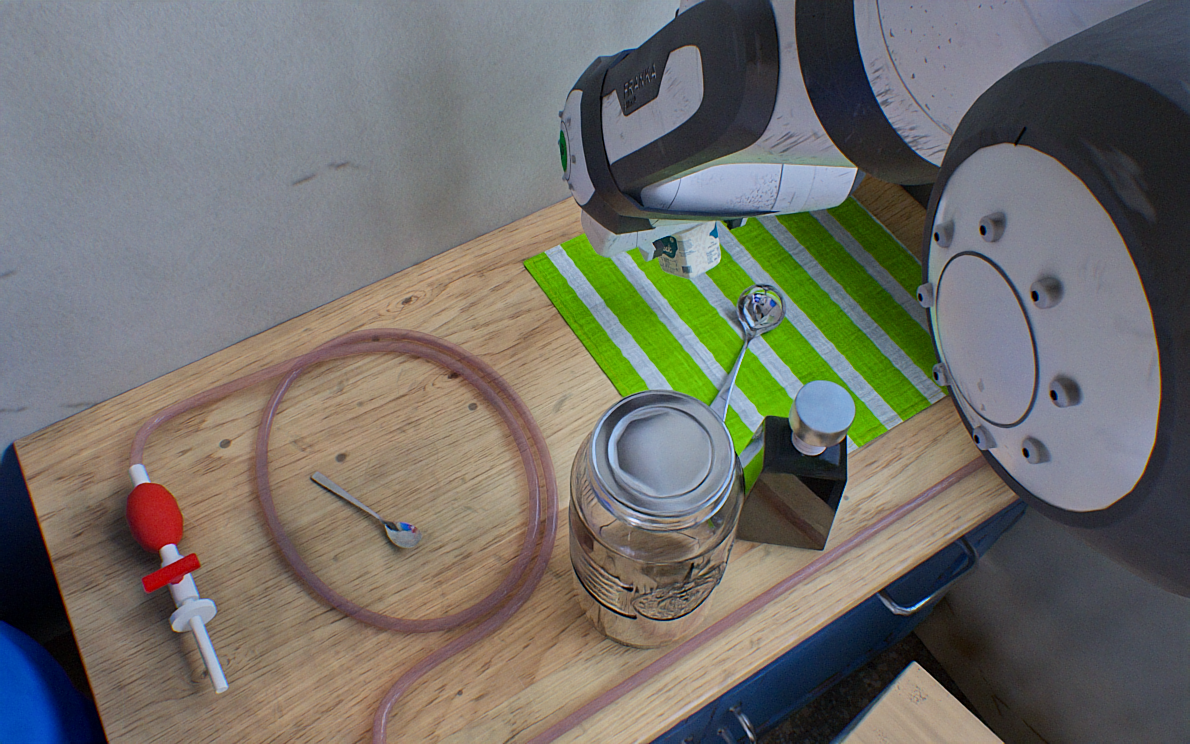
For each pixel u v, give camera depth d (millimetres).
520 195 917
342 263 853
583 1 779
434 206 863
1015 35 239
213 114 670
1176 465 140
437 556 743
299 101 701
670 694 688
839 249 923
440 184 846
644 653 704
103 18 580
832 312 881
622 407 570
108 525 753
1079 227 144
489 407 819
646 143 432
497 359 846
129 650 699
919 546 755
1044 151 151
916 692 662
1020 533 1120
